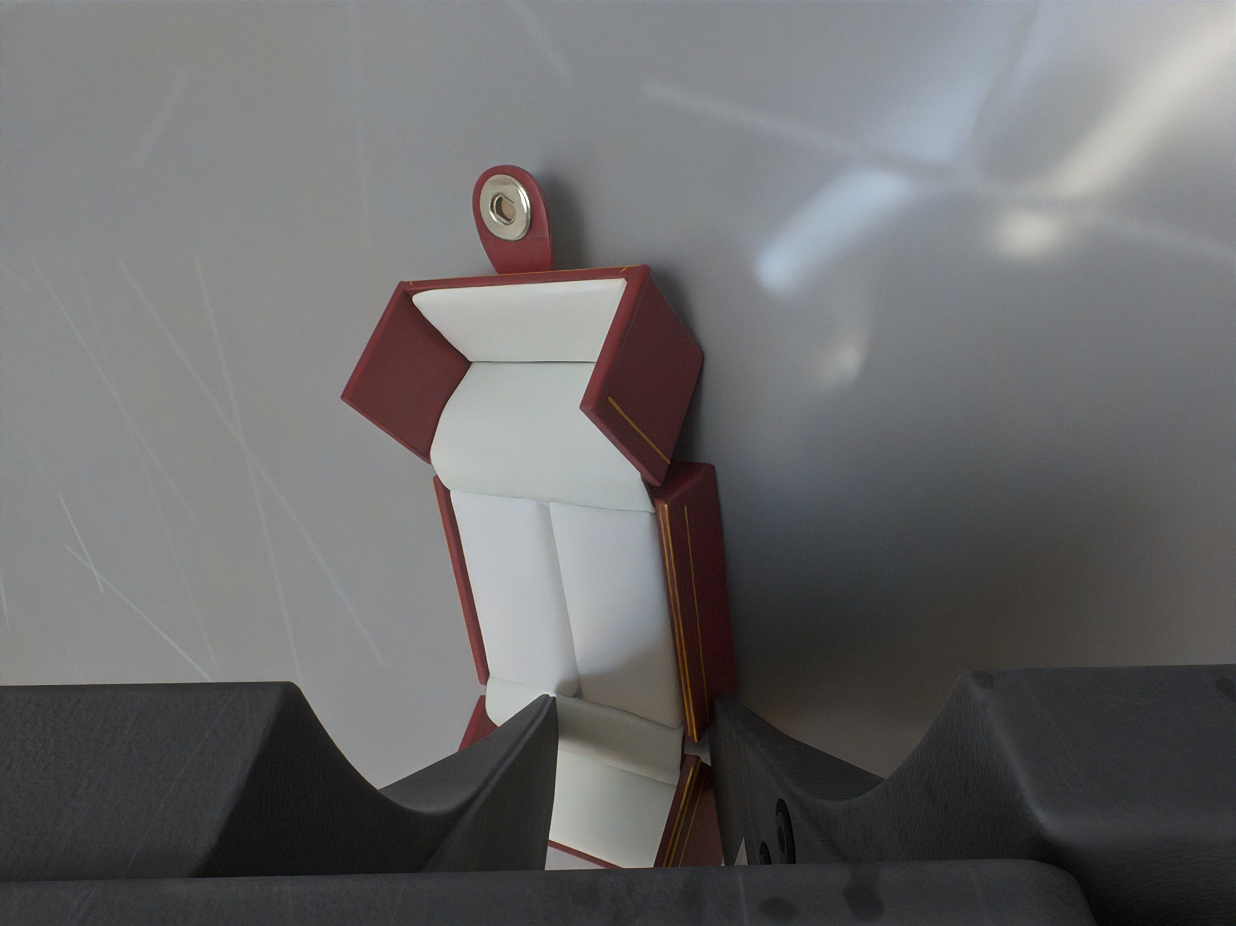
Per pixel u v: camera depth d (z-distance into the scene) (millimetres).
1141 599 115
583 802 168
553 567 148
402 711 222
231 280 194
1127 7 93
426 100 147
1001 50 100
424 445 150
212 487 231
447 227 155
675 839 139
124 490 259
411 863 68
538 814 130
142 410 236
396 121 152
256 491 221
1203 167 95
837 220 118
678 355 128
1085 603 119
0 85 214
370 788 58
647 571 134
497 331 140
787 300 126
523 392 145
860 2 106
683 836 142
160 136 188
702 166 125
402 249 163
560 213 141
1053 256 105
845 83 111
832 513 135
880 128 111
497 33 135
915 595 132
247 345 200
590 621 145
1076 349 108
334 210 168
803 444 133
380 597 209
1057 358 109
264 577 234
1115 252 102
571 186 138
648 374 121
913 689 139
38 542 310
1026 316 110
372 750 238
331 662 232
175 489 243
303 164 168
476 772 99
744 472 141
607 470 130
